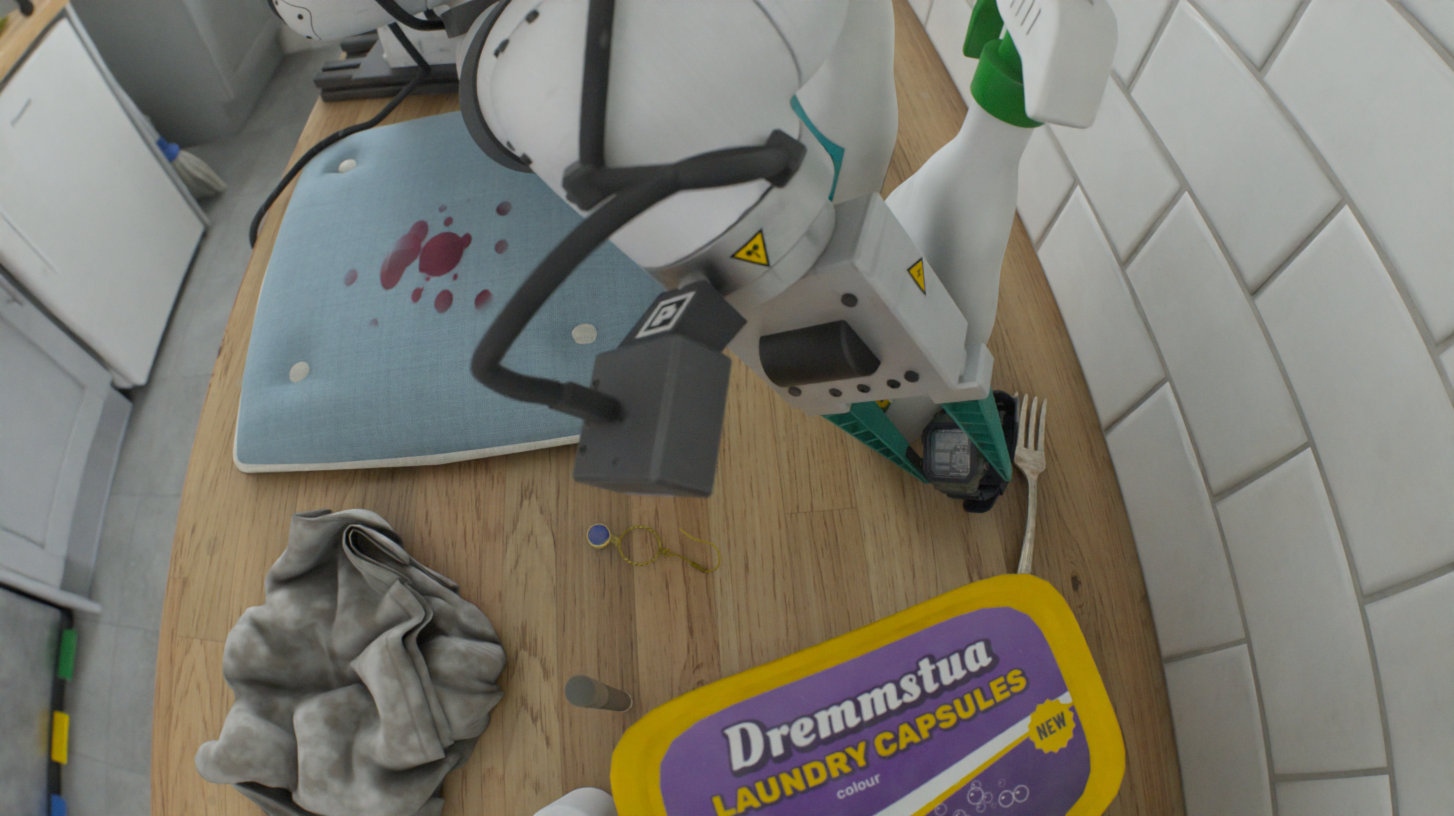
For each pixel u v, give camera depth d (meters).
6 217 0.801
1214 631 0.269
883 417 0.330
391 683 0.254
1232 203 0.253
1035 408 0.387
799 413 0.388
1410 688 0.142
